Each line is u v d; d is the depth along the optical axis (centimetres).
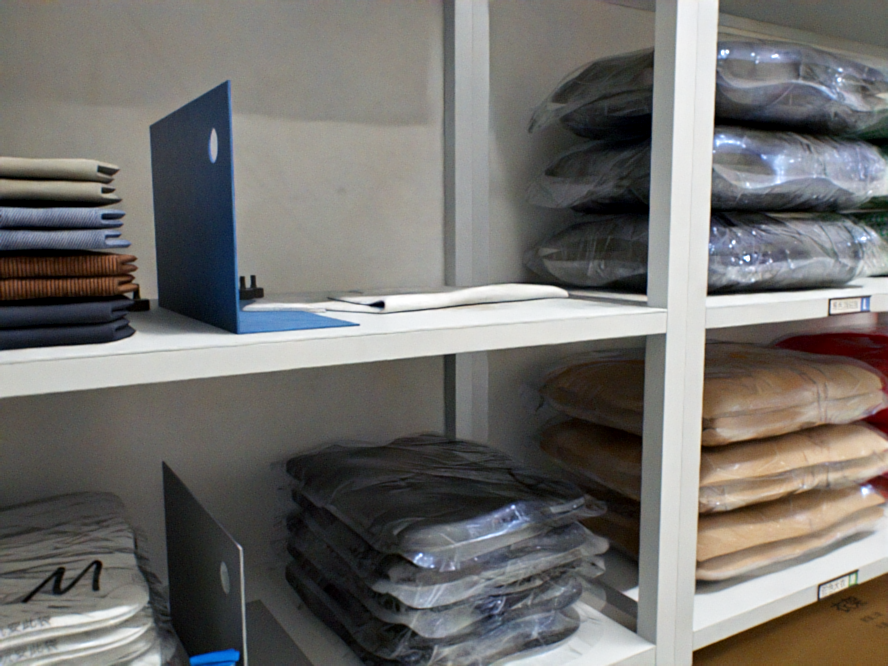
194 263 73.2
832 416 107.2
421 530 77.4
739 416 101.7
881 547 114.6
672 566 87.6
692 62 80.7
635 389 108.2
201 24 98.2
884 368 131.6
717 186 95.4
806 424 106.4
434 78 116.2
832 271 107.1
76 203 61.0
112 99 93.8
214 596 73.7
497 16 120.8
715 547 99.0
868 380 115.8
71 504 84.3
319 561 94.7
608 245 107.7
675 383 84.6
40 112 90.0
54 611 60.6
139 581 67.1
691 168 82.3
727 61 93.6
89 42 91.9
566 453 119.3
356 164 111.2
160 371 56.3
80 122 92.3
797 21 151.7
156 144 83.4
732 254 99.7
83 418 96.0
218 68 99.9
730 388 101.7
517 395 130.9
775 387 103.8
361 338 64.4
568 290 110.4
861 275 111.5
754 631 139.3
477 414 123.1
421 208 117.5
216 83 99.9
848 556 111.5
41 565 68.6
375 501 84.4
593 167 109.6
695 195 83.1
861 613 145.7
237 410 106.0
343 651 84.9
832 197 105.7
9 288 54.7
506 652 83.0
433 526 78.5
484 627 82.2
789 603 100.3
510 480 89.0
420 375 120.6
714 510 100.4
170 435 101.7
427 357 120.9
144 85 95.5
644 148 99.7
